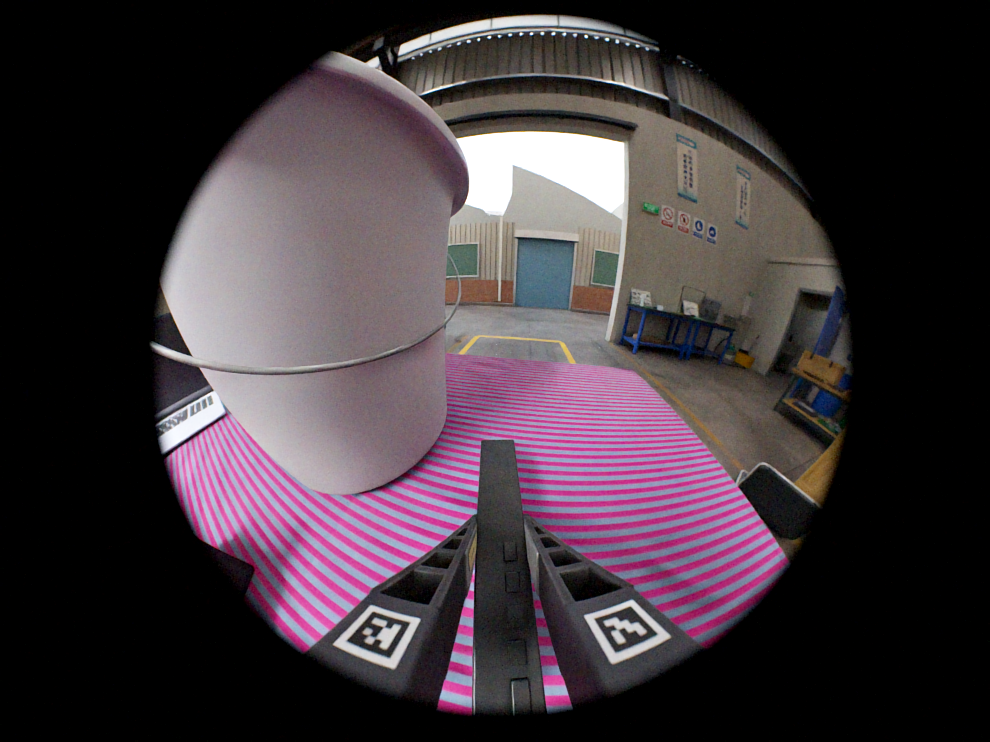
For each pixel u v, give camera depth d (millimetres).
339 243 54
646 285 2523
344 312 68
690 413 1153
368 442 101
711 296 2259
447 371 352
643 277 2479
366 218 59
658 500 112
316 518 83
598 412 243
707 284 2195
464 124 1720
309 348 60
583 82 1099
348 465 94
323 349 65
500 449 129
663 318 2687
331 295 61
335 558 63
